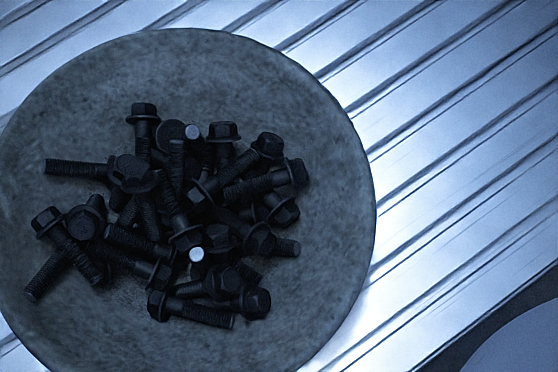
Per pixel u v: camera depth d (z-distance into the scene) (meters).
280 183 0.522
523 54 0.624
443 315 0.554
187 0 0.623
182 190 0.522
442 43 0.615
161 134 0.545
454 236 0.570
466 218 0.574
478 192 0.587
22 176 0.524
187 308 0.513
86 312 0.516
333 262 0.510
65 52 0.610
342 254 0.508
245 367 0.486
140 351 0.504
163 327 0.525
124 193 0.535
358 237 0.503
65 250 0.504
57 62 0.608
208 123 0.569
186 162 0.525
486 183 0.582
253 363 0.486
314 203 0.537
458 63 0.609
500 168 0.585
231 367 0.489
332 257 0.512
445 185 0.581
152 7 0.621
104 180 0.562
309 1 0.623
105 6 0.625
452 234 0.571
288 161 0.518
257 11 0.627
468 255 0.567
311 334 0.483
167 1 0.623
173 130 0.531
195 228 0.495
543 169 0.585
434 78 0.605
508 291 0.559
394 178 0.583
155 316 0.532
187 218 0.504
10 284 0.497
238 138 0.527
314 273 0.515
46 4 0.622
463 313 0.555
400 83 0.617
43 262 0.519
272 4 0.633
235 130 0.530
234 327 0.517
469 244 0.569
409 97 0.601
